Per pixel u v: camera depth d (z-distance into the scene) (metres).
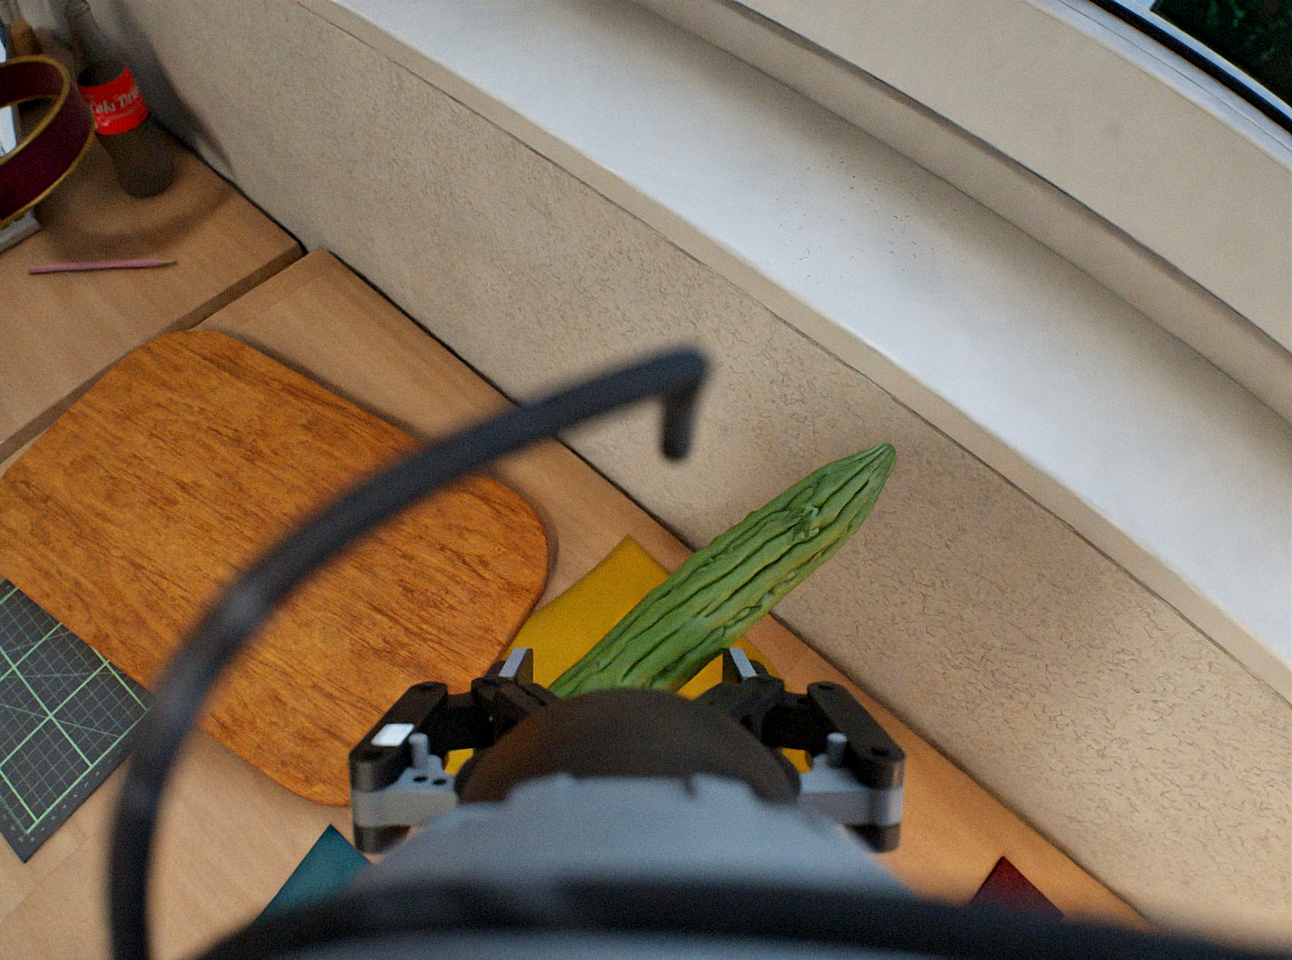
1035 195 0.349
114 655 0.434
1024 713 0.413
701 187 0.347
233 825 0.423
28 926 0.373
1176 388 0.325
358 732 0.435
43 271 0.638
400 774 0.171
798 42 0.379
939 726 0.493
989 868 0.465
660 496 0.547
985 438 0.302
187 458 0.508
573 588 0.525
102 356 0.604
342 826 0.432
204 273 0.661
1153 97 0.268
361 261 0.636
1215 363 0.338
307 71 0.473
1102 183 0.307
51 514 0.472
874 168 0.373
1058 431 0.302
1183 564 0.277
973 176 0.365
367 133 0.477
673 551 0.549
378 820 0.164
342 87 0.457
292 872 0.416
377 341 0.609
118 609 0.448
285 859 0.418
